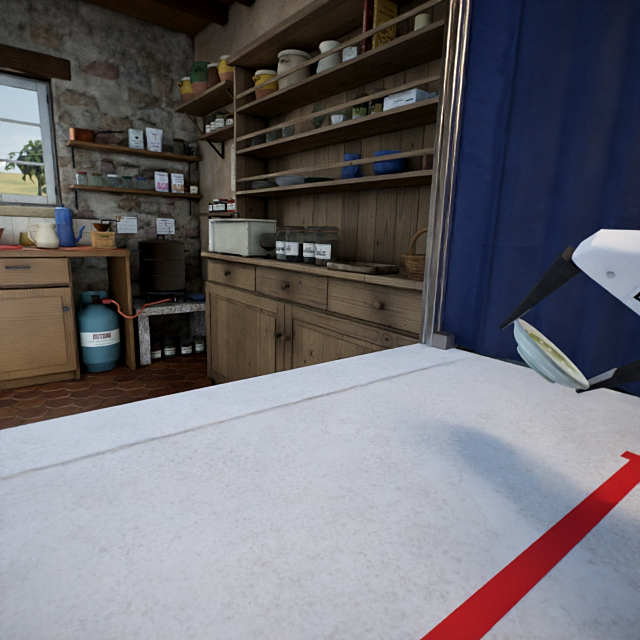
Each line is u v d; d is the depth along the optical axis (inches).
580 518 16.42
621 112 29.41
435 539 15.03
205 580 12.93
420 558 14.12
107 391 107.62
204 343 144.10
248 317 90.70
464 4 35.50
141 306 126.82
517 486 18.42
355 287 64.09
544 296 15.83
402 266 78.10
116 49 127.32
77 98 123.79
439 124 38.00
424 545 14.72
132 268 140.94
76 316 118.31
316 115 79.32
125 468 18.75
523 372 34.26
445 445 21.82
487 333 38.53
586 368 32.27
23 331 104.69
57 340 109.55
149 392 108.01
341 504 16.78
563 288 33.12
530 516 16.46
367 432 22.95
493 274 37.60
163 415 24.15
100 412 24.26
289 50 86.94
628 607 12.50
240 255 95.22
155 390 109.32
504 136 35.81
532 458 20.83
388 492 17.67
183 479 18.08
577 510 16.90
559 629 11.71
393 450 21.13
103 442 20.92
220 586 12.73
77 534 14.66
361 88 81.64
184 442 21.20
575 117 31.36
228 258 93.76
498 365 35.91
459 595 12.71
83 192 128.40
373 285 61.05
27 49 114.78
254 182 101.35
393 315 58.58
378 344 60.53
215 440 21.51
